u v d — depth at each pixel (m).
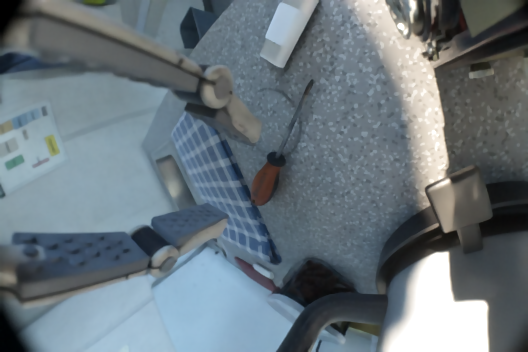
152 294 0.445
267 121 0.142
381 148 0.092
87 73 0.489
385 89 0.075
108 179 0.653
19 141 0.253
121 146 0.706
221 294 0.429
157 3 0.156
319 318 0.087
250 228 0.253
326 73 0.092
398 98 0.073
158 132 0.413
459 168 0.063
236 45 0.121
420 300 0.052
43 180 0.368
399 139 0.082
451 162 0.065
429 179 0.078
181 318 0.351
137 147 0.781
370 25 0.062
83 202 0.539
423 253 0.071
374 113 0.086
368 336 0.214
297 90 0.110
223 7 0.965
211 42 0.136
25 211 0.279
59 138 0.427
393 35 0.058
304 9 0.069
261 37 0.104
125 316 0.341
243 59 0.125
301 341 0.074
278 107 0.128
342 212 0.134
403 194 0.093
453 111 0.055
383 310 0.075
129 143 0.742
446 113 0.058
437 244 0.065
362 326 0.141
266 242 0.236
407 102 0.070
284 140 0.121
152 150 0.615
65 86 0.409
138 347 0.246
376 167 0.099
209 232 0.061
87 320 0.288
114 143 0.673
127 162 0.738
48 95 0.345
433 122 0.065
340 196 0.129
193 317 0.355
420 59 0.056
